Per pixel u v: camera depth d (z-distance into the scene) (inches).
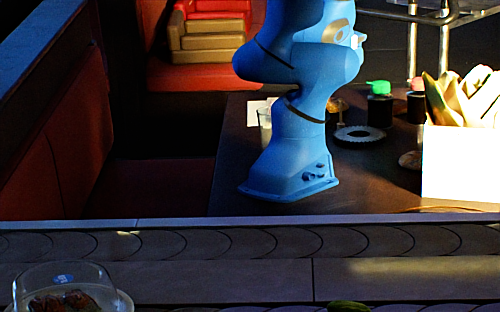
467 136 80.72
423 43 218.37
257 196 85.73
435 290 49.52
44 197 84.79
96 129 106.99
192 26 163.27
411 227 56.42
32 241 56.74
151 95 156.88
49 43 94.47
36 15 104.66
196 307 49.20
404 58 208.41
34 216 81.50
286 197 85.18
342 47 82.32
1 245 56.43
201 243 55.64
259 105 108.65
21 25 100.93
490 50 211.29
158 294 50.28
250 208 84.19
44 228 57.97
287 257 53.68
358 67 82.76
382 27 232.25
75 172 96.49
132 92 155.44
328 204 84.30
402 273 51.26
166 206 107.73
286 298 49.39
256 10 188.69
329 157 87.30
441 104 80.82
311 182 87.12
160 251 54.94
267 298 49.47
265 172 85.68
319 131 86.15
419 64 204.05
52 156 88.44
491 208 82.27
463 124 81.47
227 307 49.40
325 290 49.97
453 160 82.31
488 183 82.56
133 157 161.63
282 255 53.92
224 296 49.82
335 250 54.20
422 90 98.89
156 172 116.68
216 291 50.32
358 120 103.06
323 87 82.85
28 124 86.40
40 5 108.90
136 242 56.08
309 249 54.44
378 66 203.93
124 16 148.82
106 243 56.12
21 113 84.39
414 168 89.86
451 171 82.90
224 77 154.18
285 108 84.56
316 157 86.53
